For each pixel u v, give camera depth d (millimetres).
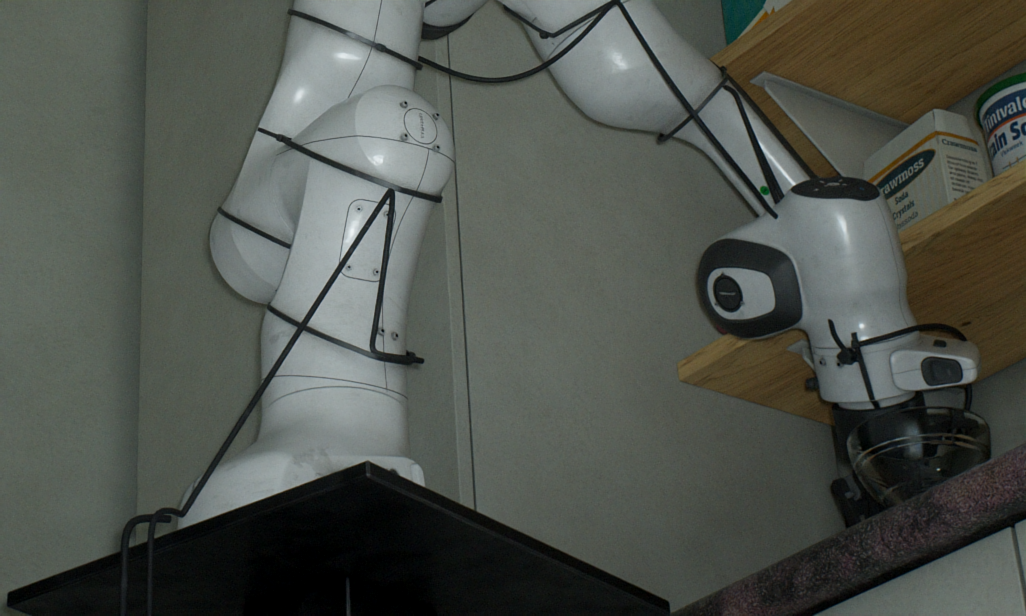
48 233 3024
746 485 2513
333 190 1938
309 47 2075
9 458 2840
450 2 2232
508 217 2520
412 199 1936
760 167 2244
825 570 1782
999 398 2439
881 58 2538
